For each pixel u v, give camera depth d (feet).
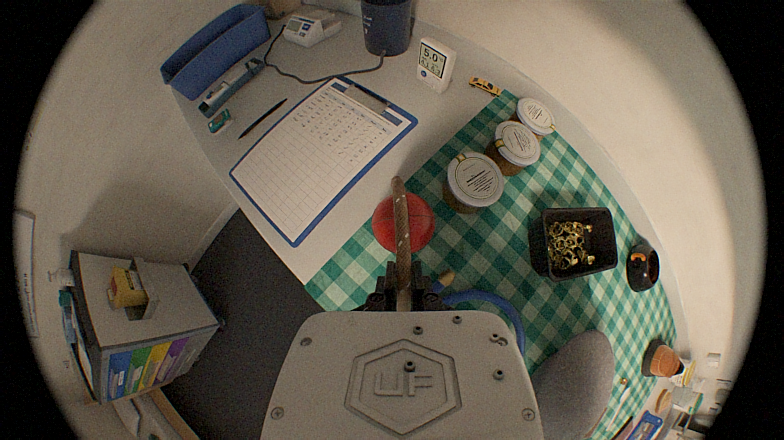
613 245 0.902
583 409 0.608
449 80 1.289
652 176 0.789
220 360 3.649
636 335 0.970
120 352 1.098
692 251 0.622
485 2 0.833
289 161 1.207
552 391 0.732
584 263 1.050
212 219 3.812
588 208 0.927
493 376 0.209
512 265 1.103
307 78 1.351
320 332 0.293
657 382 0.818
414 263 0.551
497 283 1.087
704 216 0.438
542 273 0.969
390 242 0.905
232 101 1.343
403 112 1.264
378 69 1.353
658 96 0.438
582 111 1.002
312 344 0.272
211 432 3.179
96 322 0.901
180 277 3.210
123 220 1.825
